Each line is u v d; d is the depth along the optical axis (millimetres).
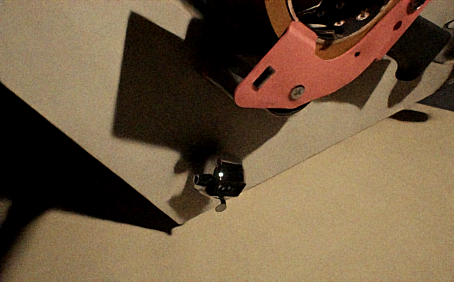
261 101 113
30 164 728
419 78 254
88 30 116
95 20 115
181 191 212
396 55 171
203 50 144
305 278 198
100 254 301
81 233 351
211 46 145
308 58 107
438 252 182
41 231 392
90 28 116
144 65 136
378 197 238
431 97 353
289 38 95
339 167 290
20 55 112
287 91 116
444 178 232
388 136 308
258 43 129
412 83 255
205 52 145
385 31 116
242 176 167
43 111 130
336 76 124
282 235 239
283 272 208
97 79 131
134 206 364
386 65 220
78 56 121
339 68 121
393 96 255
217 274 227
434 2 196
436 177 236
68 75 124
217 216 289
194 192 220
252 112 190
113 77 133
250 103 111
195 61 146
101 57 125
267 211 270
